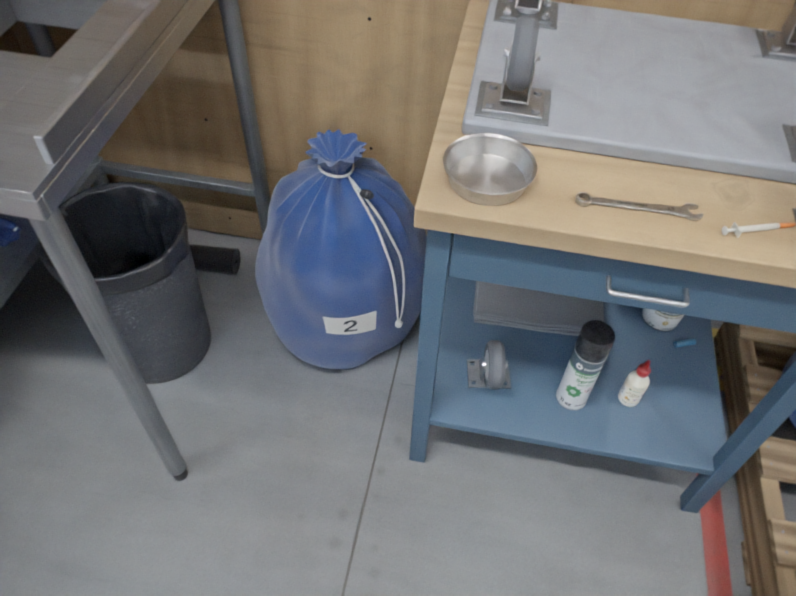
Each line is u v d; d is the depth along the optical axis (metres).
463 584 1.346
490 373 1.317
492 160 0.960
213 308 1.755
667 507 1.469
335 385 1.625
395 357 1.685
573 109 1.005
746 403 1.510
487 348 1.354
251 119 1.502
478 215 0.889
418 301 1.561
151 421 1.249
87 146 0.850
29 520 1.385
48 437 1.503
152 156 1.729
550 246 0.901
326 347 1.515
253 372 1.637
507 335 1.507
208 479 1.459
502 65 1.072
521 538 1.410
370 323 1.454
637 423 1.380
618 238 0.875
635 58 1.104
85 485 1.438
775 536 1.292
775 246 0.879
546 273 0.977
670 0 1.210
